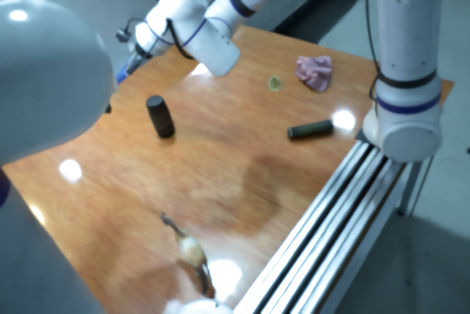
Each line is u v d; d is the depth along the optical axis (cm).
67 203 135.8
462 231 207.7
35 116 31.0
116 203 133.1
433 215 216.4
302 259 106.3
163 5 96.5
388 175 122.4
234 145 145.7
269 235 117.3
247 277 108.9
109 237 123.8
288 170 134.1
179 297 107.2
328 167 132.8
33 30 30.1
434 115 99.7
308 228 112.7
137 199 133.2
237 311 98.6
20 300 41.2
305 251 107.8
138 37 102.5
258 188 130.2
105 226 127.0
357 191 119.7
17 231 39.9
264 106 159.2
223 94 168.1
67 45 31.3
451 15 356.3
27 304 42.0
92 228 127.0
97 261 118.2
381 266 199.7
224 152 143.8
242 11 106.4
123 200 133.7
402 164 128.9
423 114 97.7
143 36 101.5
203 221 123.7
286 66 176.9
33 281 42.0
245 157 140.8
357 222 113.0
